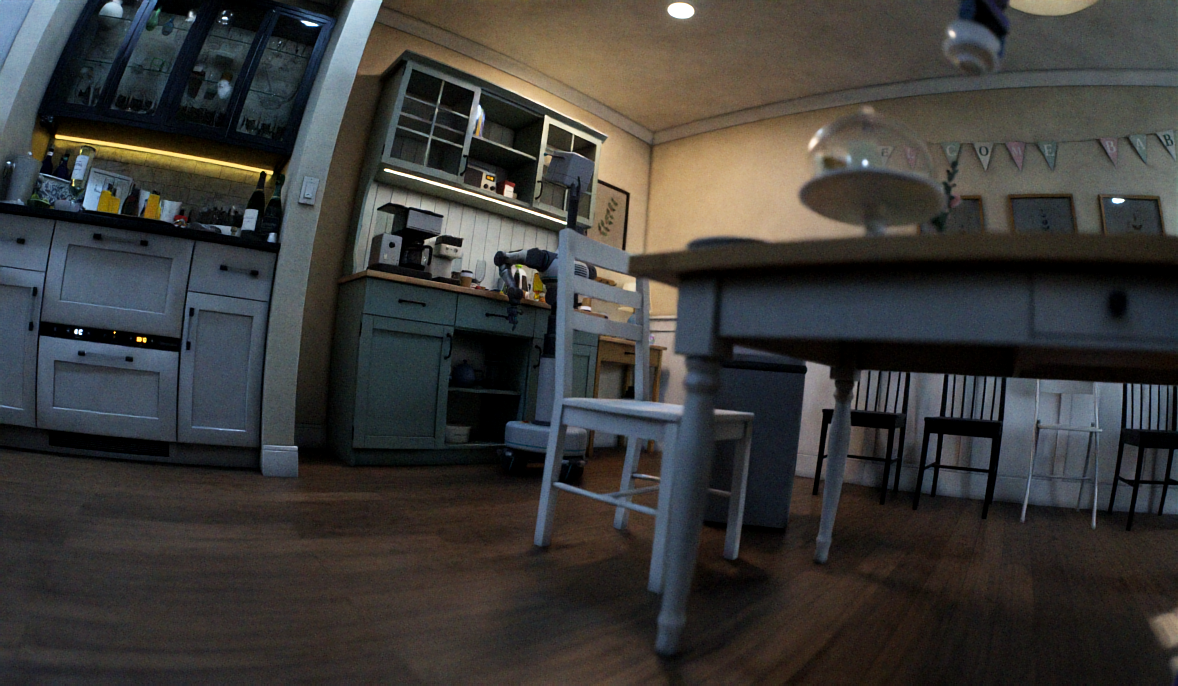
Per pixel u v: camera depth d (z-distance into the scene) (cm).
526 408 293.2
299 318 186.2
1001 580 111.3
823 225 320.1
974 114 239.2
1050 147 201.4
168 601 66.3
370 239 267.1
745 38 268.7
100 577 61.3
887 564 140.1
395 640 82.1
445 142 262.7
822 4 218.3
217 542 101.6
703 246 95.6
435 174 260.0
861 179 70.5
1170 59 114.8
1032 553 129.2
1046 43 170.4
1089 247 41.8
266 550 107.2
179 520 105.9
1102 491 171.1
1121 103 158.7
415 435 246.1
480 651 84.5
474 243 315.3
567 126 322.3
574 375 318.1
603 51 305.4
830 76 289.2
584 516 194.3
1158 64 125.1
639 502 225.3
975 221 243.0
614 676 80.6
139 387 140.3
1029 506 200.6
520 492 223.3
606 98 372.0
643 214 427.9
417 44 275.5
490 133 317.5
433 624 92.1
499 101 288.7
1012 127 220.5
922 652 80.3
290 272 182.2
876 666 78.3
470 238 313.1
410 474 228.4
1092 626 67.9
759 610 111.7
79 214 113.5
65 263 112.7
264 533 117.8
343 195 255.9
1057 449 197.1
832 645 90.2
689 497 89.5
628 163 413.6
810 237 326.7
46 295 106.9
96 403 125.8
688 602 117.2
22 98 84.1
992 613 91.2
